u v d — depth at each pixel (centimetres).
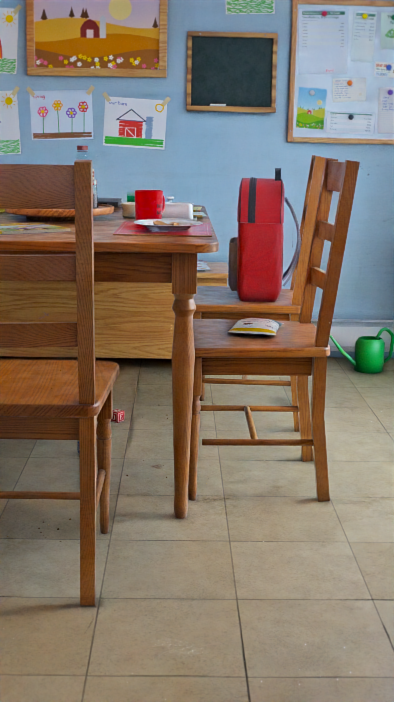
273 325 263.4
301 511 251.7
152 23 398.5
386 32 400.7
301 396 286.1
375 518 247.8
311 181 303.0
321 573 215.3
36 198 175.2
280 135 411.1
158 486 268.1
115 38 399.6
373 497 262.6
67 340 186.1
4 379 209.1
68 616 193.6
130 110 407.5
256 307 310.7
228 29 400.4
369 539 234.4
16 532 234.6
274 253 311.4
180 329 232.8
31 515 245.5
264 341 254.4
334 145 412.5
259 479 275.2
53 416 189.9
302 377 284.7
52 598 201.1
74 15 397.1
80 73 401.4
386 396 368.7
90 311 183.5
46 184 175.0
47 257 180.0
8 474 275.2
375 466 288.0
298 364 250.5
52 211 268.4
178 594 204.1
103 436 228.1
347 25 399.8
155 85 405.3
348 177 238.1
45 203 175.7
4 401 191.3
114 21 398.0
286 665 176.8
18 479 271.3
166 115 408.2
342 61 403.2
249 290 315.3
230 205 417.9
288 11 399.1
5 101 405.6
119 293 389.1
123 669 174.4
